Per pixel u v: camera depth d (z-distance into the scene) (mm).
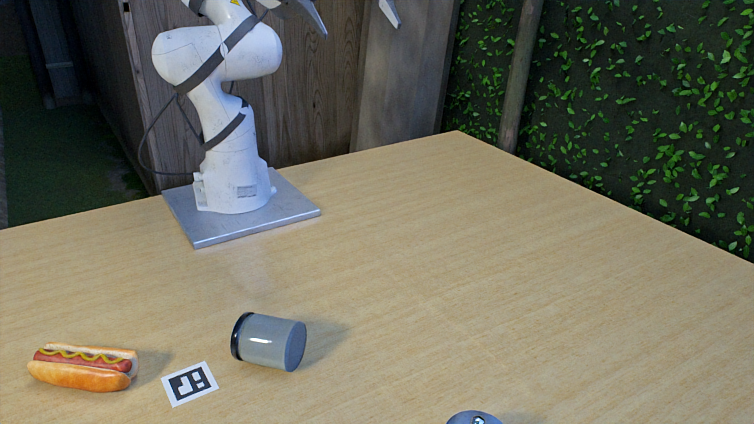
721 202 1485
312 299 947
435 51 2071
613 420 719
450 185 1369
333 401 744
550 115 1903
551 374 792
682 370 801
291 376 785
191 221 1158
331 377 784
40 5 4070
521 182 1388
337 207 1257
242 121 1119
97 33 3160
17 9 3956
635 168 1665
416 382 776
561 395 757
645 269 1038
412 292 967
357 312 916
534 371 797
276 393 756
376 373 791
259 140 2872
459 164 1490
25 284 979
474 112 2212
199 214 1186
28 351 825
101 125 3925
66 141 3683
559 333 872
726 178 1459
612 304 941
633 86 1601
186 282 989
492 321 898
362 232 1155
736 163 1428
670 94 1517
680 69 1476
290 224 1184
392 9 627
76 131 3859
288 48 2749
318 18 596
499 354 829
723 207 1484
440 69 2130
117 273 1012
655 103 1557
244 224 1148
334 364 807
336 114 3063
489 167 1473
